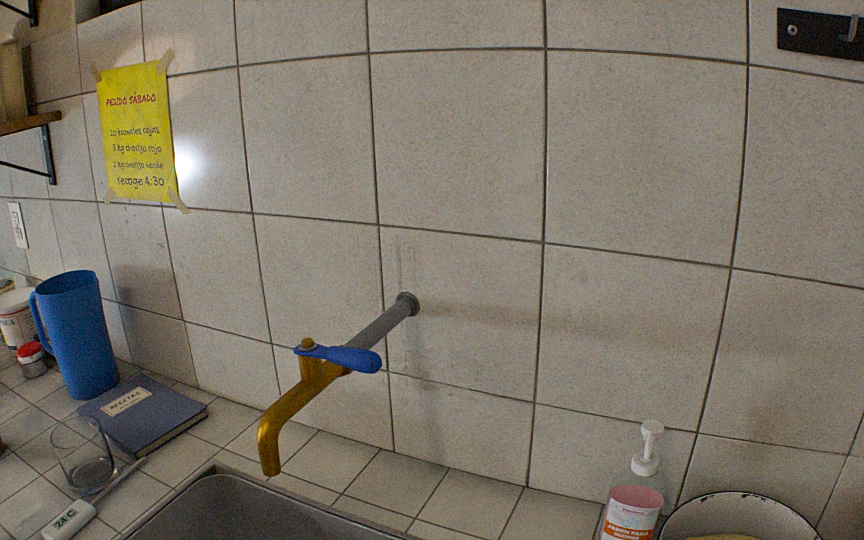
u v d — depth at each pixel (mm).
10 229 1166
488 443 732
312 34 629
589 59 509
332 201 702
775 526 529
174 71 744
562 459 689
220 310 874
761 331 522
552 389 660
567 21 504
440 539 649
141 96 789
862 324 463
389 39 591
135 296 976
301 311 793
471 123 588
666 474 630
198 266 862
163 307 945
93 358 920
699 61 461
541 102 547
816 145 434
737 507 560
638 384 608
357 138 655
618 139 526
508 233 615
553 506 689
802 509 557
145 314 981
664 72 481
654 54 480
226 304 862
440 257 664
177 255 877
